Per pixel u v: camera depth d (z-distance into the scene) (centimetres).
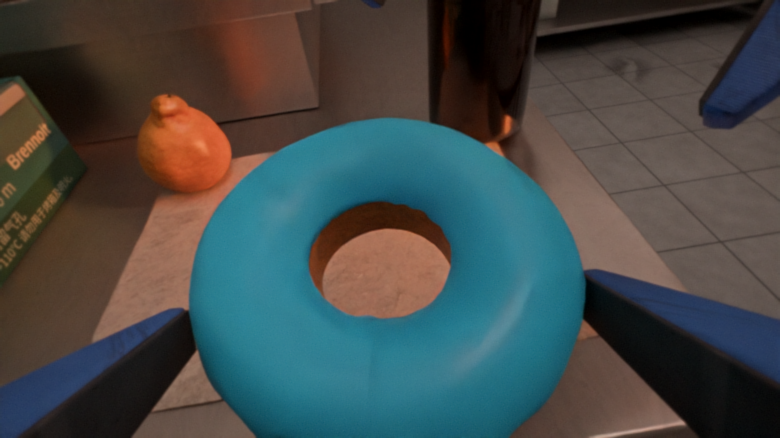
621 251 26.9
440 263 27.4
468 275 9.4
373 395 7.7
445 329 8.4
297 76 43.3
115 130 44.8
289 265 10.2
